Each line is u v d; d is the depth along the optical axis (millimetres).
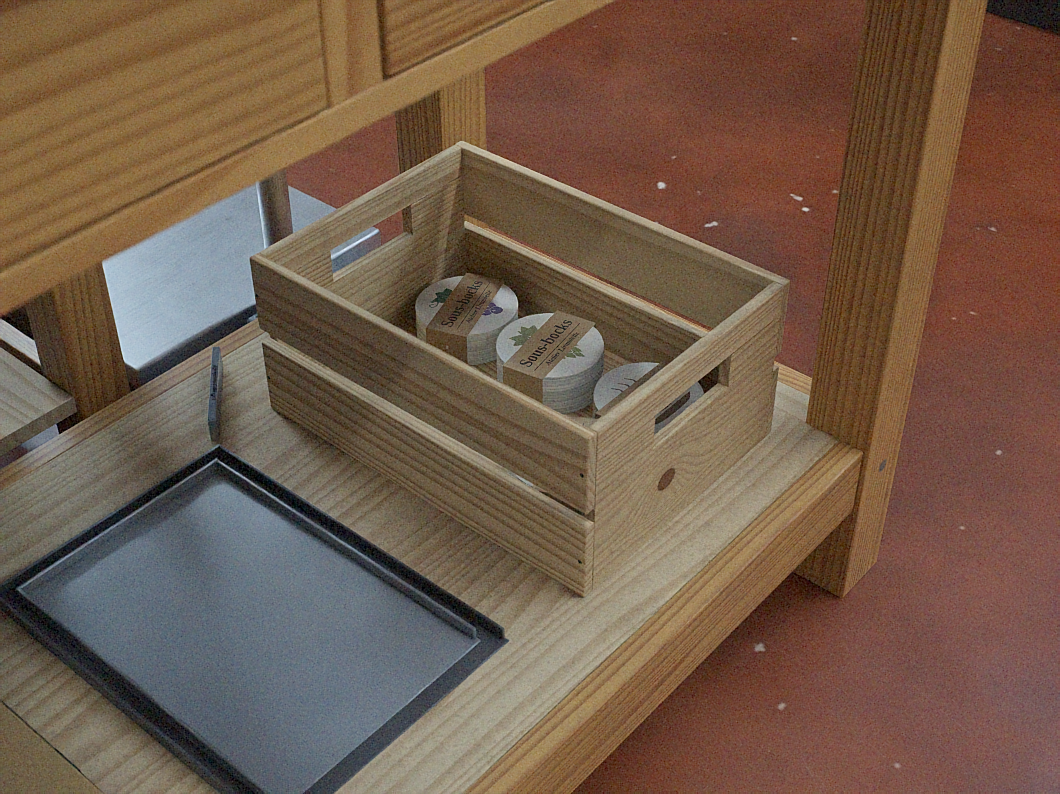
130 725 1030
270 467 1245
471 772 998
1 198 481
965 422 1569
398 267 1352
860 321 1191
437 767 1001
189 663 1070
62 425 1443
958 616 1350
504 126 2093
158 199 535
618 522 1116
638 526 1147
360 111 599
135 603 1117
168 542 1169
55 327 1340
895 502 1471
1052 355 1662
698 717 1260
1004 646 1320
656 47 2294
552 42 2310
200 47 519
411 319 1396
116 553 1160
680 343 1286
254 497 1211
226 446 1267
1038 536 1432
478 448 1121
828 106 2138
